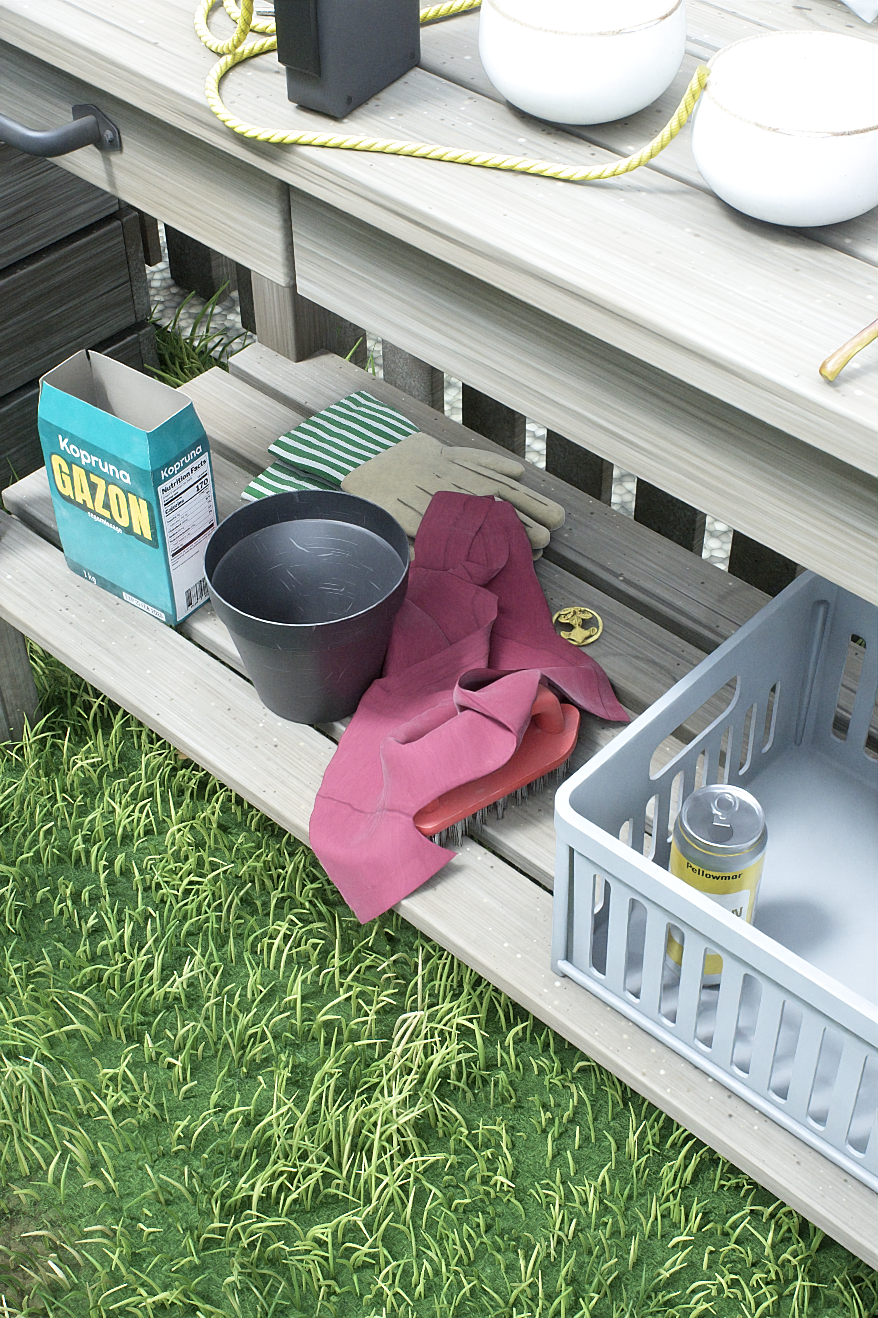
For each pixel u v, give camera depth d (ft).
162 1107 4.763
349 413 5.379
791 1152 3.787
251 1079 4.819
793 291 2.610
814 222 2.649
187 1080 4.819
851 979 4.069
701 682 3.982
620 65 2.791
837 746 4.485
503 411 6.099
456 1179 4.608
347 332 6.470
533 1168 4.628
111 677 4.780
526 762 4.396
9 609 4.972
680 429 2.785
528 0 3.008
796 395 2.458
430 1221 4.528
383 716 4.612
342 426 5.342
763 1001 3.603
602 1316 4.351
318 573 4.760
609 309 2.619
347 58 2.903
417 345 3.123
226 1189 4.596
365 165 2.867
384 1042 4.895
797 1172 3.755
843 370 2.476
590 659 4.761
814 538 2.709
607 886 4.099
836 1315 4.347
